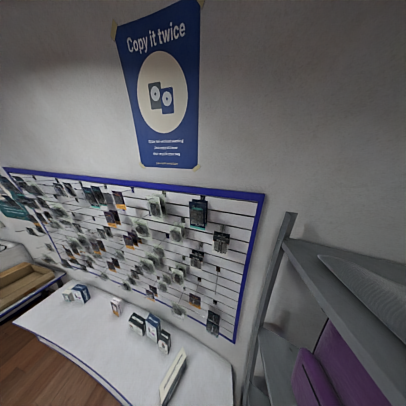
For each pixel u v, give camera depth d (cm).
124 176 68.4
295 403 47.5
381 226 39.3
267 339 57.6
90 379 117.2
